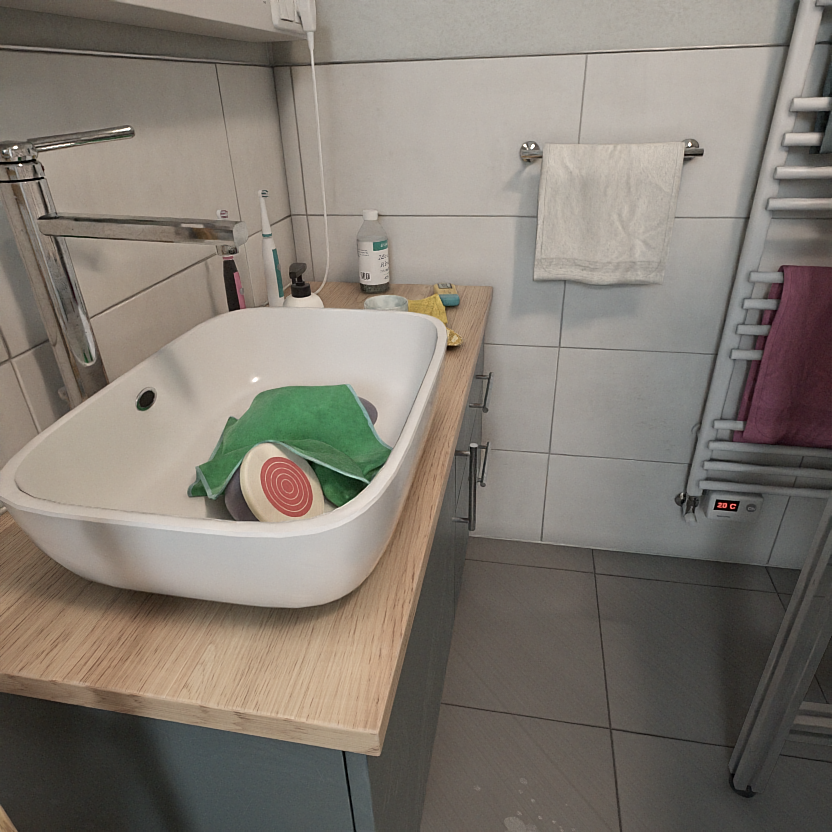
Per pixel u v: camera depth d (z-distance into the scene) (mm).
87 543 471
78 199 751
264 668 477
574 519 1669
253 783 511
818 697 1274
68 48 730
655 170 1142
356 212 1373
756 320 1322
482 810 1094
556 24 1140
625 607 1508
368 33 1205
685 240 1271
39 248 610
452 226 1348
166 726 493
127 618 527
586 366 1448
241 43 1143
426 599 735
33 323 695
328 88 1260
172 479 688
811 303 1169
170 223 577
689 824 1064
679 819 1071
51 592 557
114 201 815
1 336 658
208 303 1071
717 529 1598
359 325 859
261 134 1230
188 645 499
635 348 1404
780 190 1195
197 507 642
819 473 1370
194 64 979
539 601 1532
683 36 1112
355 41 1216
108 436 640
